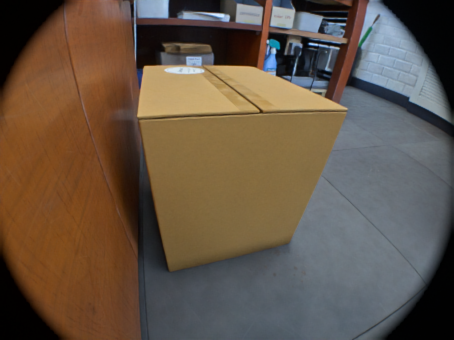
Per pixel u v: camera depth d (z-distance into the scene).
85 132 0.175
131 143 0.457
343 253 0.460
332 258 0.449
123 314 0.197
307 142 0.295
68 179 0.132
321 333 0.320
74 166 0.144
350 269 0.426
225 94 0.289
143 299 0.356
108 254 0.192
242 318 0.341
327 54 1.272
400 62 1.675
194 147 0.246
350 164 0.796
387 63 1.810
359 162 0.815
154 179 0.257
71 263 0.116
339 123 0.290
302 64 1.483
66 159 0.132
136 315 0.249
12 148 0.076
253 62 1.154
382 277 0.407
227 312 0.349
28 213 0.083
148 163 0.241
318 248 0.470
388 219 0.556
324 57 1.302
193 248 0.375
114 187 0.258
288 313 0.350
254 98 0.281
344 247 0.474
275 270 0.421
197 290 0.379
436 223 0.542
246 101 0.267
